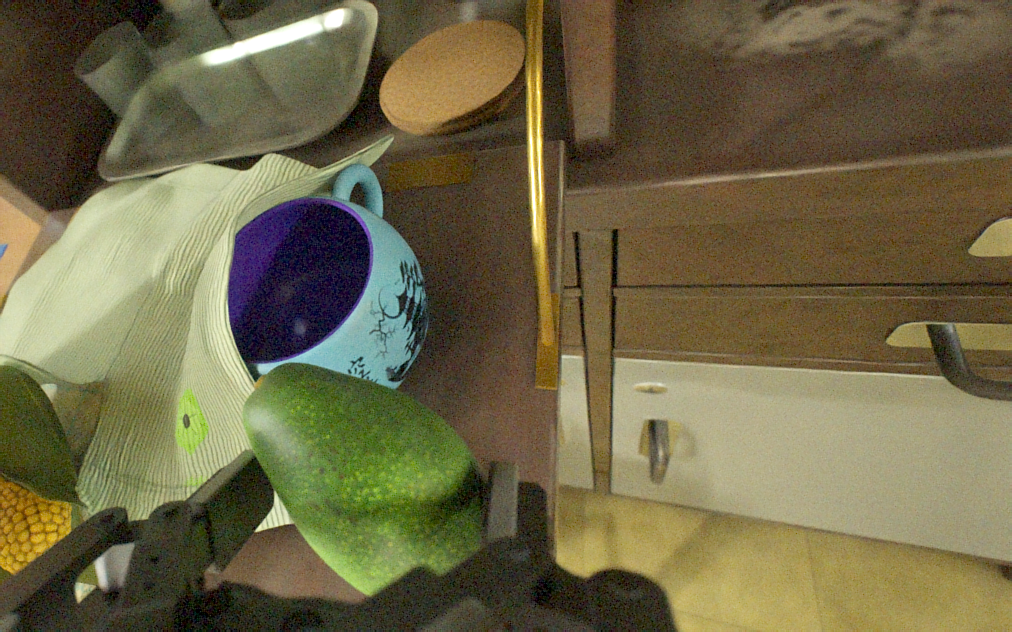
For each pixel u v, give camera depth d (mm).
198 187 405
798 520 728
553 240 248
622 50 309
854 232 277
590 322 424
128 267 388
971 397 375
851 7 256
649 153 268
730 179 245
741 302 352
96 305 384
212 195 388
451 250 272
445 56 357
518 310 239
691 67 282
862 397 413
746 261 317
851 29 251
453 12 403
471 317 248
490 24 352
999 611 689
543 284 203
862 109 231
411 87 358
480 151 296
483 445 217
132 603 103
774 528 828
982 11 228
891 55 237
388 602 91
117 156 531
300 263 298
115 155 530
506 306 242
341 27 458
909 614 722
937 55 228
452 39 363
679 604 836
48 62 516
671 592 847
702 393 480
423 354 250
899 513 604
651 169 263
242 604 106
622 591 90
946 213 253
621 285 375
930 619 712
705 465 639
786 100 249
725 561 835
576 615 94
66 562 130
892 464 501
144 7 626
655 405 529
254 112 461
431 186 300
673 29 300
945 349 318
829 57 249
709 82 272
